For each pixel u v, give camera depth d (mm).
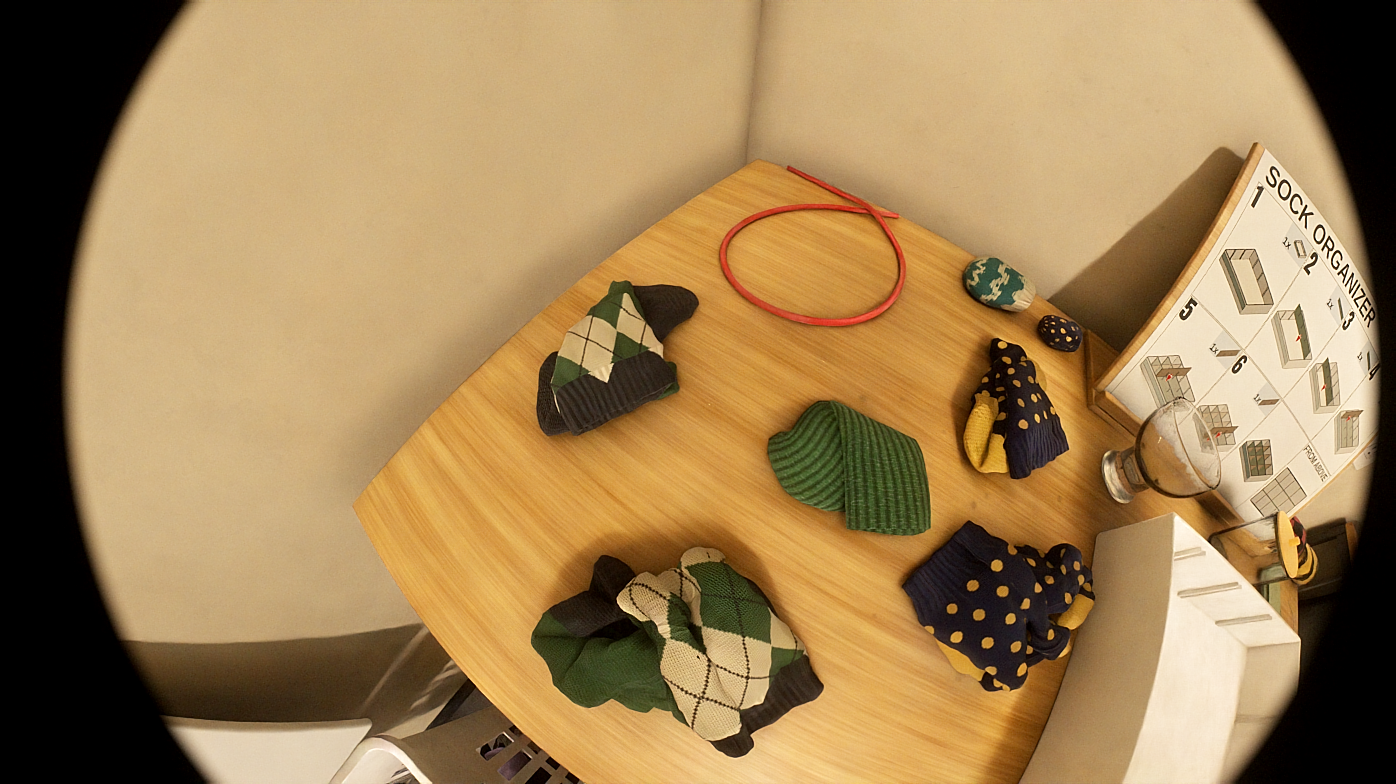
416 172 157
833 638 170
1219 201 132
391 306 188
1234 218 111
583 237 318
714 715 123
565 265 319
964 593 163
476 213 211
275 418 133
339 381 172
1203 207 149
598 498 209
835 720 144
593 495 210
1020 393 213
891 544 199
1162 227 195
